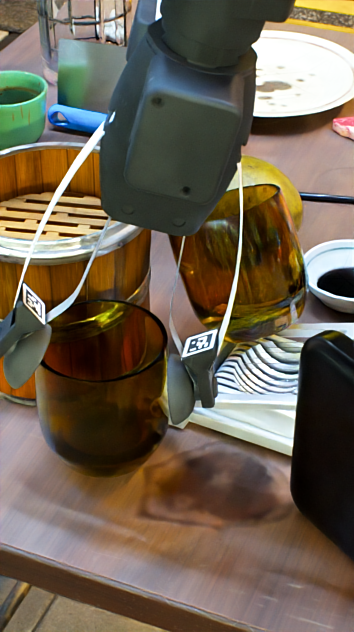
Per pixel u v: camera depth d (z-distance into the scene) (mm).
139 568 640
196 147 492
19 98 1018
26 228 760
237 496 683
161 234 904
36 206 782
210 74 492
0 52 1171
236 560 644
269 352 744
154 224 561
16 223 765
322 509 640
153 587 629
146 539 657
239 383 731
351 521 619
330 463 616
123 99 520
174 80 481
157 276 860
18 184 786
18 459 708
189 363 624
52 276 690
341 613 614
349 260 856
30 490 688
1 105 956
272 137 1026
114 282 713
